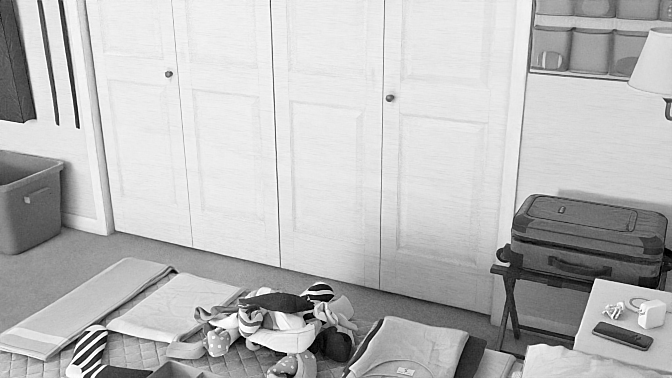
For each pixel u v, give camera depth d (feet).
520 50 9.028
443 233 10.569
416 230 10.751
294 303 6.414
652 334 6.655
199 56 11.458
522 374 5.980
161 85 11.979
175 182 12.537
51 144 13.371
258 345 6.521
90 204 13.444
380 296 11.299
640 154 8.842
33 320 7.018
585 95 8.897
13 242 12.603
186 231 12.806
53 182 13.063
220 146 11.848
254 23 10.833
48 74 12.768
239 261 12.460
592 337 6.615
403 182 10.606
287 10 10.495
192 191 12.434
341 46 10.297
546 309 10.078
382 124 10.435
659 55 5.848
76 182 13.414
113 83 12.446
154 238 13.215
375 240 11.123
